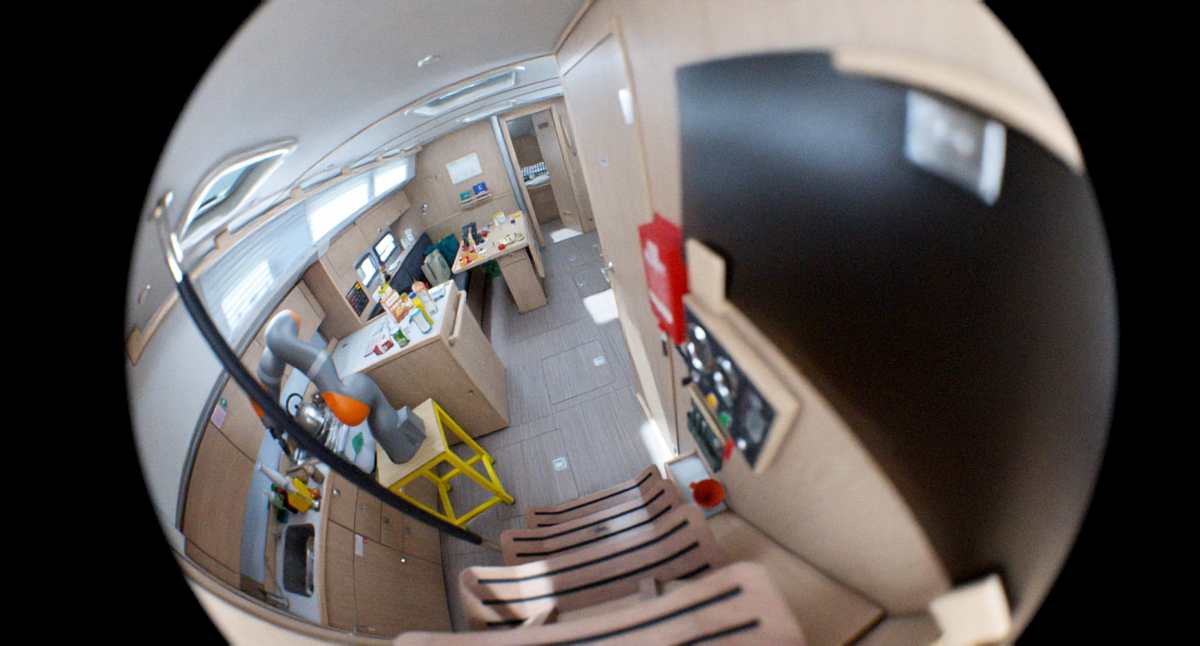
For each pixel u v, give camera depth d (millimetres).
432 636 282
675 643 312
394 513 1167
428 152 2785
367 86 378
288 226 872
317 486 808
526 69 979
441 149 2832
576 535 944
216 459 361
